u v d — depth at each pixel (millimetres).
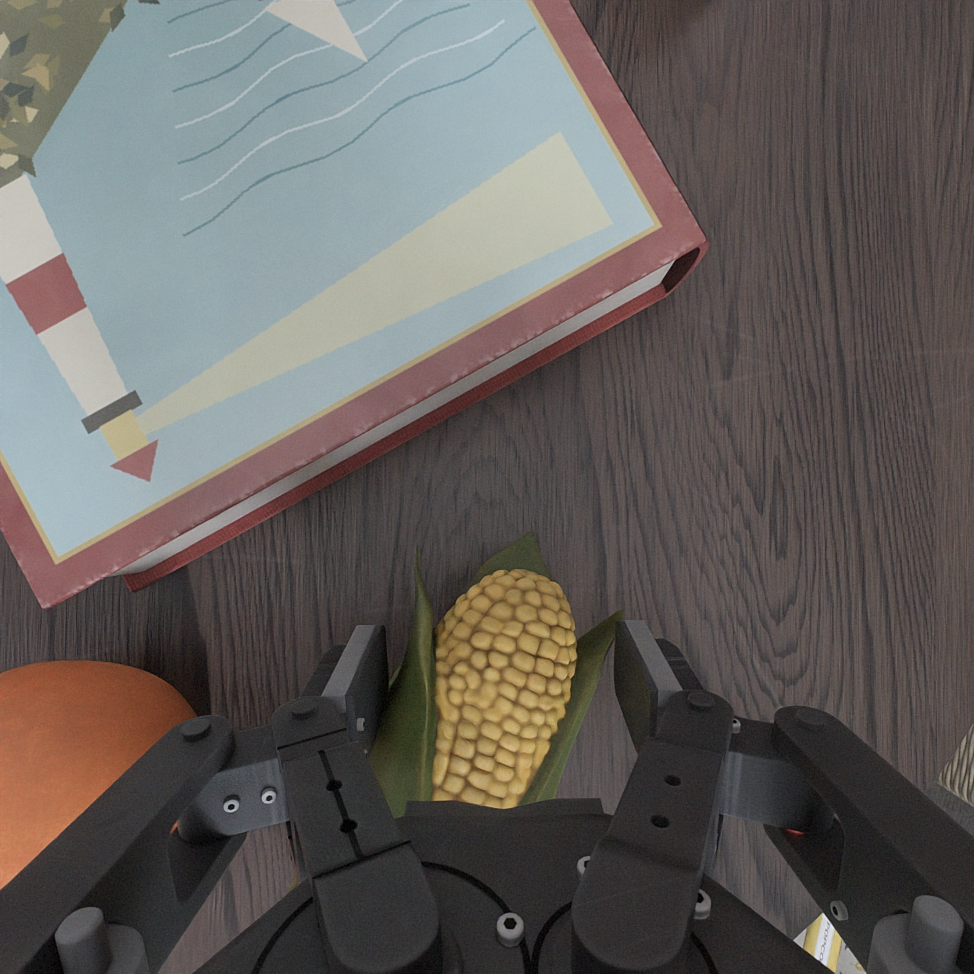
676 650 149
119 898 84
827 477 194
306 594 195
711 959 69
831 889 99
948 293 195
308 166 158
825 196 196
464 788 136
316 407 156
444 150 158
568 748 151
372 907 67
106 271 158
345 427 156
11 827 129
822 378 195
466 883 80
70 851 85
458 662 145
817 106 197
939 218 196
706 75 198
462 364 156
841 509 194
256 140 158
